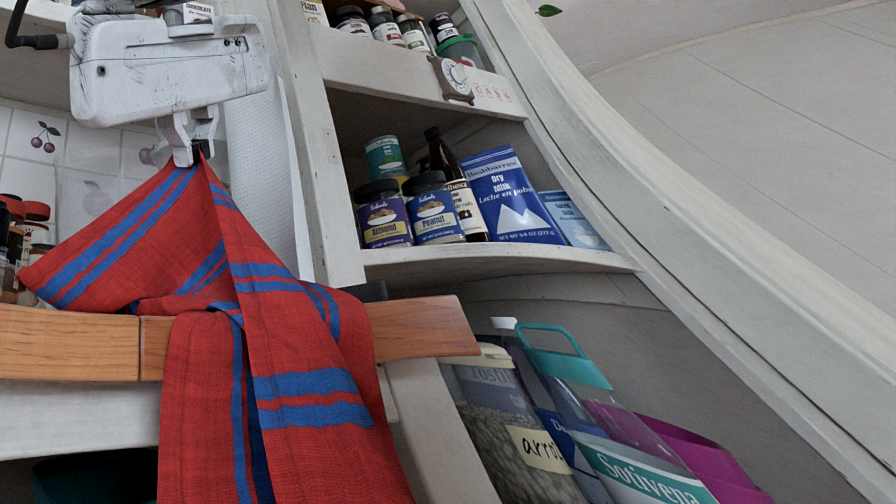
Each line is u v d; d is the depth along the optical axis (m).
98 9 0.325
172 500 0.153
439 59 0.713
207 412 0.172
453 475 0.222
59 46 0.299
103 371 0.174
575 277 0.641
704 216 0.586
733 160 2.443
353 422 0.161
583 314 0.638
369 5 0.834
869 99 2.246
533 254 0.507
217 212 0.278
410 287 0.753
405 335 0.232
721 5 2.347
